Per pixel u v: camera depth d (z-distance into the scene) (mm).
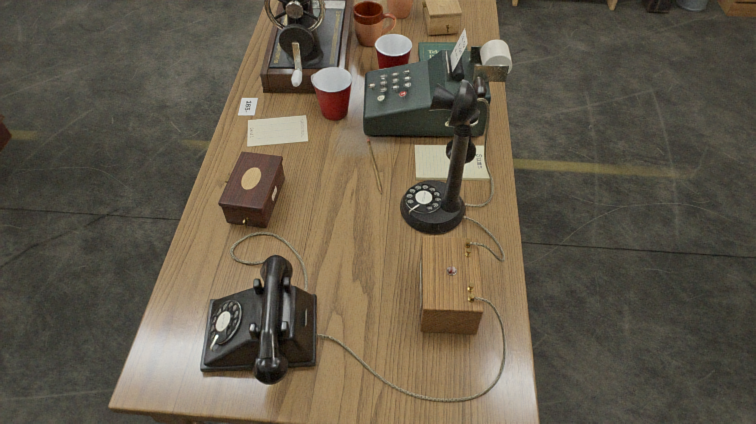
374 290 1024
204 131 2407
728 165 2266
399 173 1211
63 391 1675
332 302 1008
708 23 2927
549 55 2750
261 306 911
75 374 1709
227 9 3028
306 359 911
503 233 1106
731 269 1945
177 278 1042
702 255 1984
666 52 2763
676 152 2315
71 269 1955
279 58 1377
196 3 3069
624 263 1963
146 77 2649
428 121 1232
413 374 921
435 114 1216
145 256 1990
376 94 1266
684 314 1834
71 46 2814
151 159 2300
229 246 1088
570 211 2115
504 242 1092
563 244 2017
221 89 2589
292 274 976
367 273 1047
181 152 2325
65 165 2280
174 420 1009
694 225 2070
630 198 2155
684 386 1678
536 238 2034
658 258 1976
